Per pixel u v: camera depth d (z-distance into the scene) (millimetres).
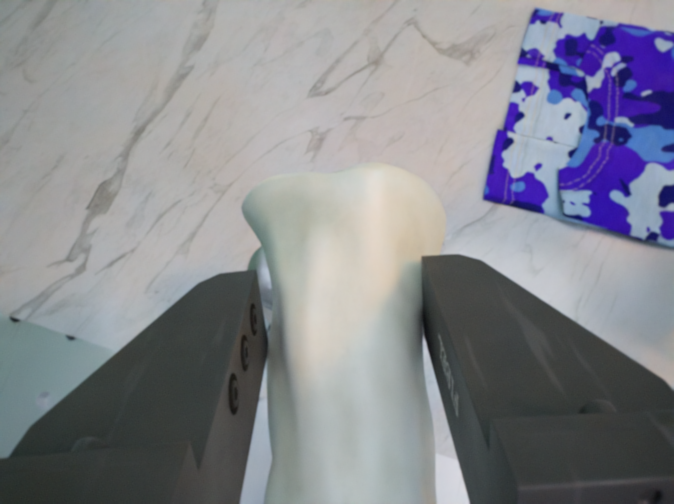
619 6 449
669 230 379
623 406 91
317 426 129
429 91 445
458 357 106
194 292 141
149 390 105
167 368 111
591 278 386
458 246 403
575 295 383
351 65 460
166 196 442
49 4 517
